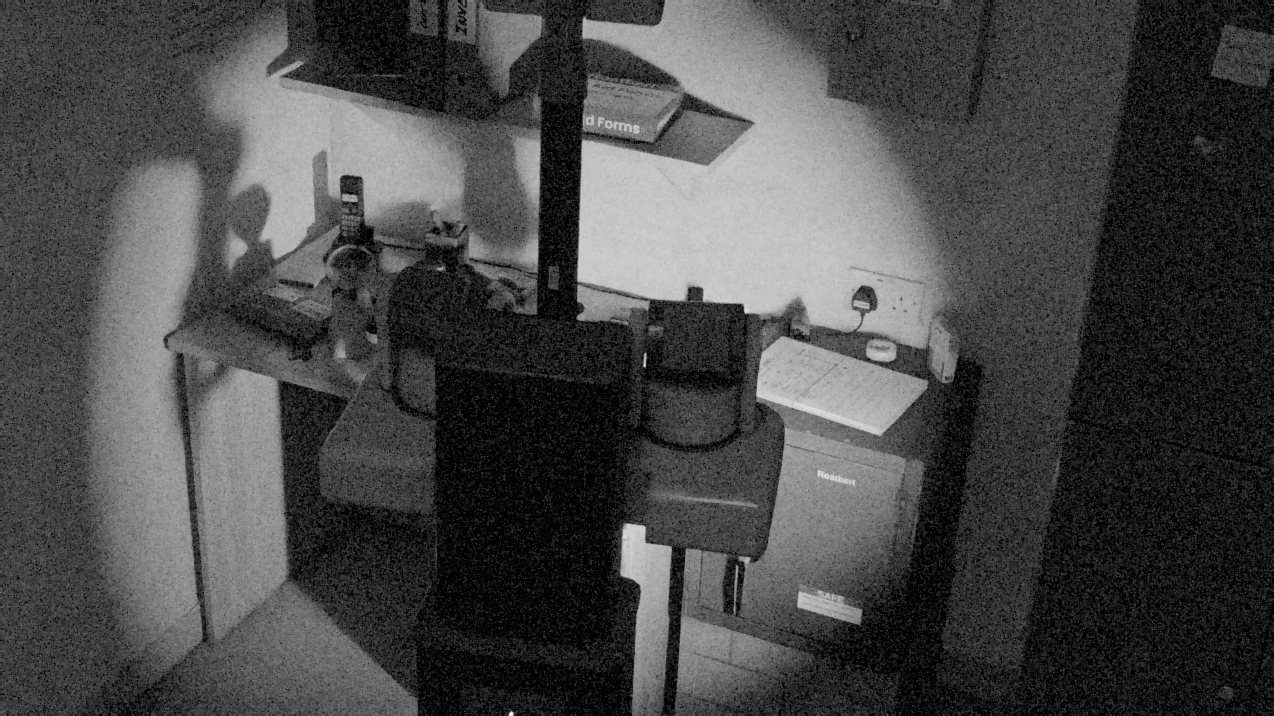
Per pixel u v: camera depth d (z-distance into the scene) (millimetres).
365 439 2402
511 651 2297
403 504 2396
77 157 3063
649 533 2355
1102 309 2782
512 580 2275
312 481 3983
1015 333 3357
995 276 3325
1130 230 2711
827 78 3292
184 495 3604
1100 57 3075
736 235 3508
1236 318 2702
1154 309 2748
